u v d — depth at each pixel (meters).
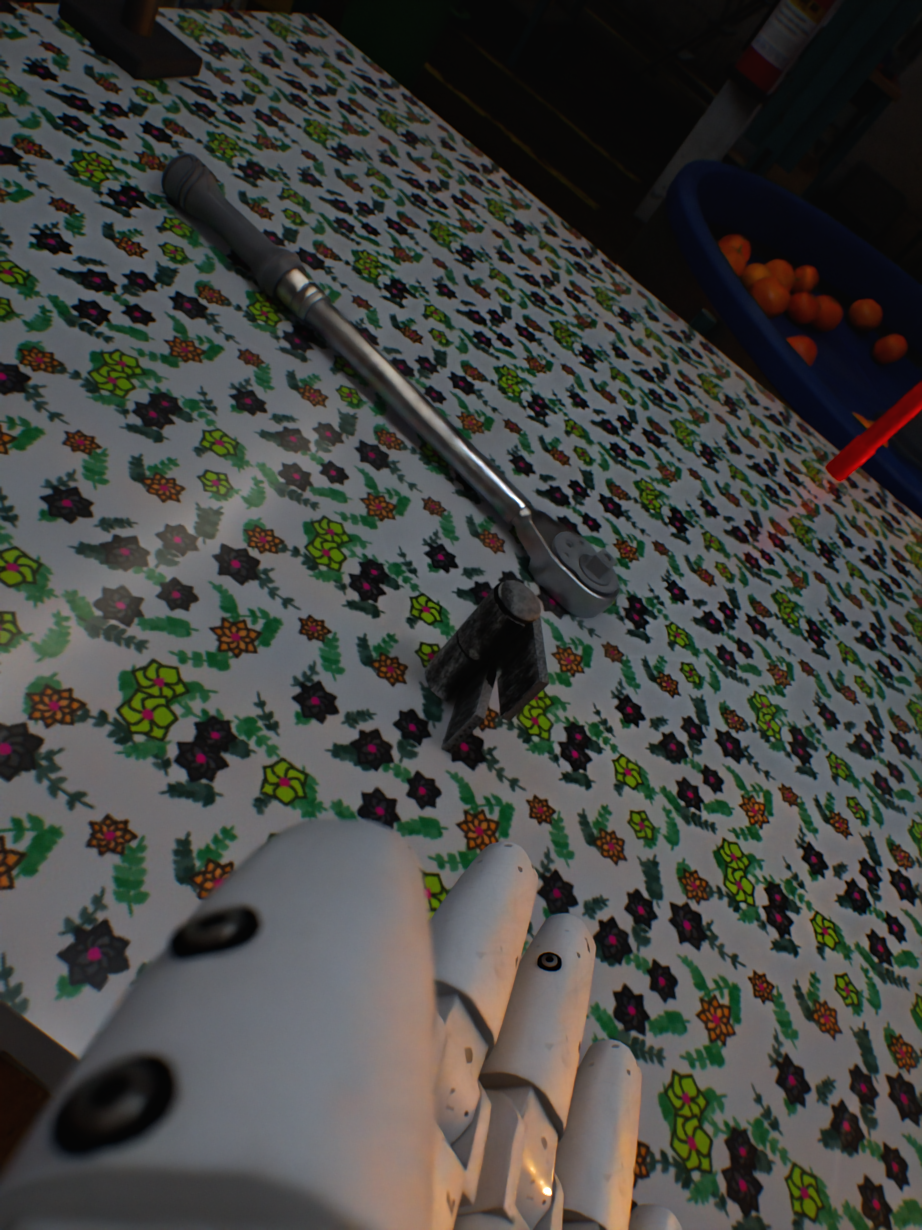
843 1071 0.330
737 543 0.554
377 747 0.308
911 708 0.541
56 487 0.303
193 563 0.315
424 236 0.588
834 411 0.877
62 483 0.306
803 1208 0.285
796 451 0.712
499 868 0.121
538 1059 0.114
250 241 0.435
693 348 0.733
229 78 0.578
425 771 0.313
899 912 0.408
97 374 0.347
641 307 0.727
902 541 0.714
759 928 0.353
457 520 0.414
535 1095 0.111
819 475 0.706
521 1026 0.118
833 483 0.712
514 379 0.531
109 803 0.247
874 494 0.748
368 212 0.565
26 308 0.349
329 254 0.505
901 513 0.755
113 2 0.529
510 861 0.123
